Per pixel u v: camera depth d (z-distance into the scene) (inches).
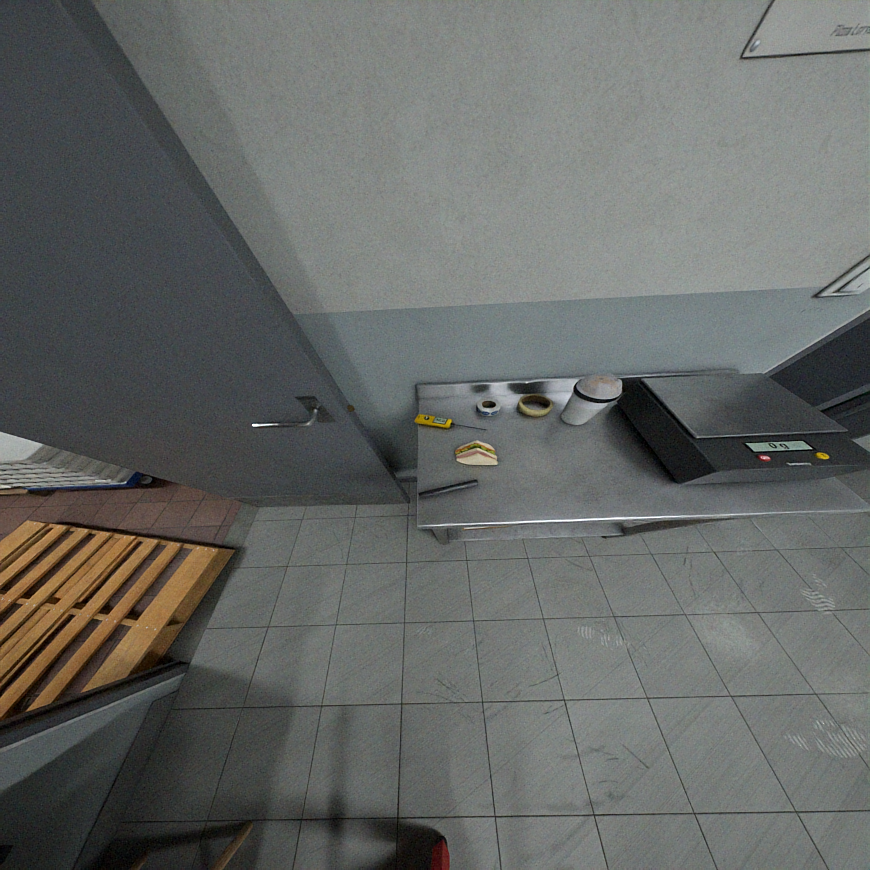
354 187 13.24
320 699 36.89
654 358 25.36
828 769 31.07
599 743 33.14
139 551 47.98
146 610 41.62
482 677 37.68
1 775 23.17
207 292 12.34
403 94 10.67
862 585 43.10
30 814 24.55
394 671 38.52
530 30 9.47
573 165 12.75
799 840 28.09
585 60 10.07
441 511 20.23
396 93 10.64
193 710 36.70
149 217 9.67
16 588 44.65
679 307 20.23
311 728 35.08
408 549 50.05
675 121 11.56
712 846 28.07
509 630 41.14
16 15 6.11
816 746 32.25
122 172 8.56
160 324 13.92
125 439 26.18
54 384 18.26
